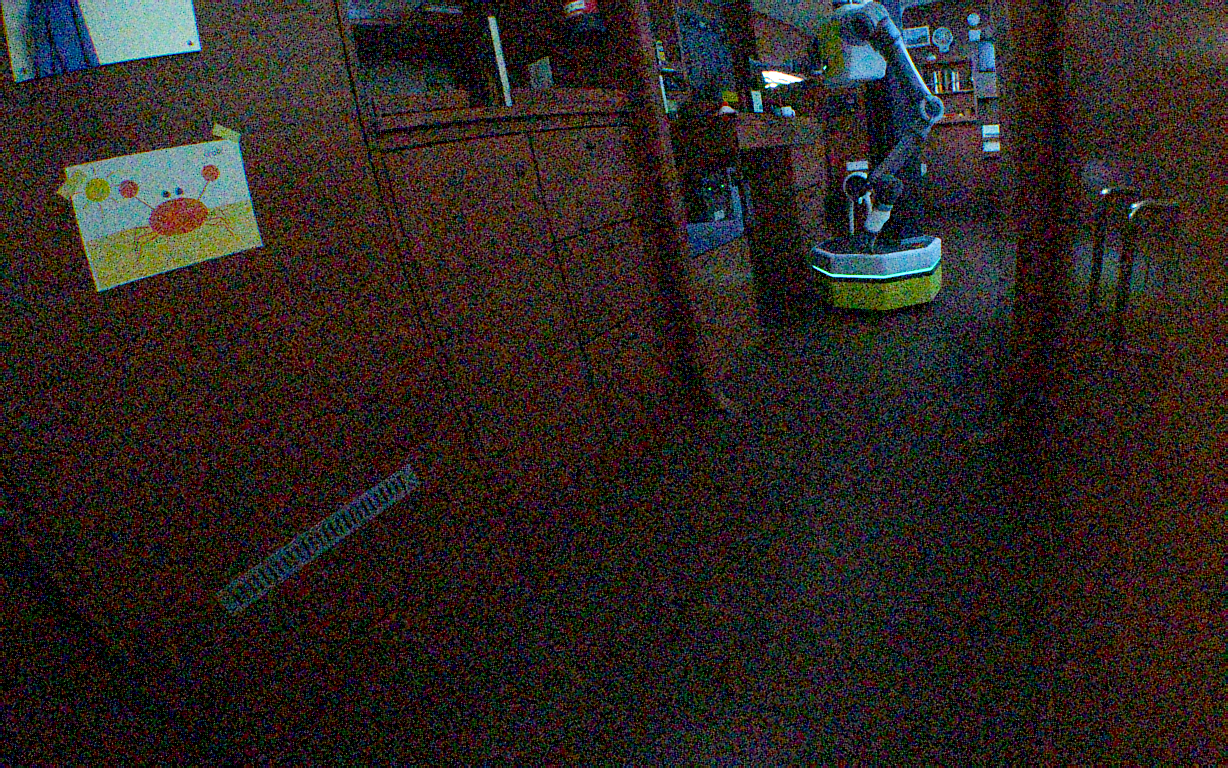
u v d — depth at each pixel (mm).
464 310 785
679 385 1381
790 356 1656
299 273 546
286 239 524
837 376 1458
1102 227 361
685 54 2072
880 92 1692
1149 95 281
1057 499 612
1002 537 763
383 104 595
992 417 1102
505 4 1125
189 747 389
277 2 440
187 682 405
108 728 261
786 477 1054
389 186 648
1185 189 239
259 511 513
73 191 296
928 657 598
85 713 241
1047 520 659
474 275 795
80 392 326
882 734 513
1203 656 164
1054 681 418
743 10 2291
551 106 871
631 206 1134
